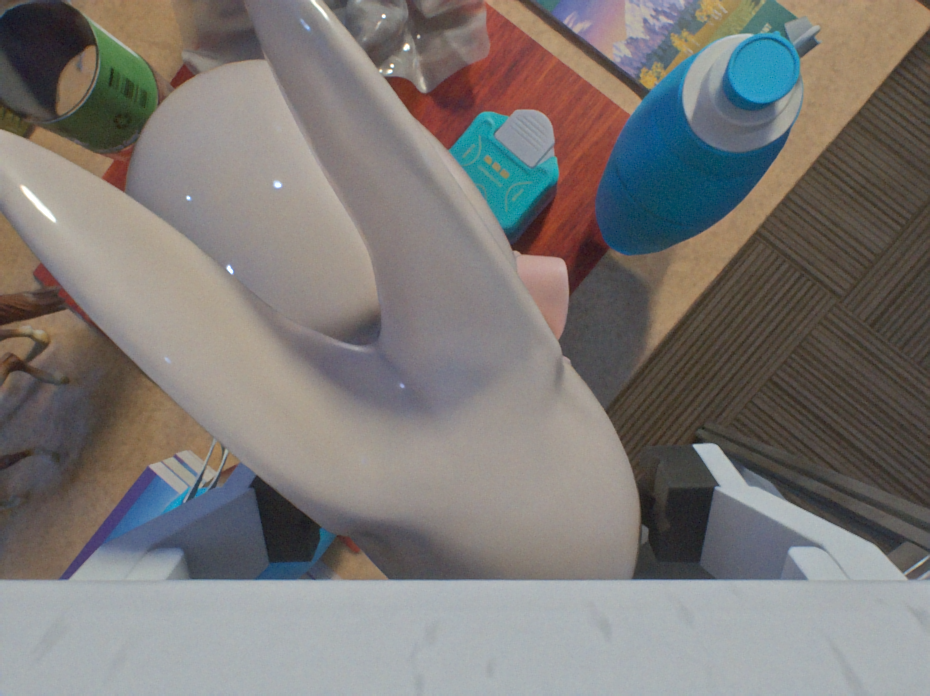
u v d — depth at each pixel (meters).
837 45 0.421
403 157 0.069
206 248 0.106
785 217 1.187
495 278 0.078
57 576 0.494
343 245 0.105
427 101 0.449
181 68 0.467
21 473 0.495
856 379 1.182
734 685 0.053
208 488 0.268
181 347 0.068
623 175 0.304
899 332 1.172
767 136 0.237
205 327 0.072
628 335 0.442
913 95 1.156
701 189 0.269
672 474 0.102
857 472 1.187
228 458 0.476
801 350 1.191
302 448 0.079
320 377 0.086
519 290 0.080
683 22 0.426
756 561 0.093
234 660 0.056
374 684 0.054
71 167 0.070
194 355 0.069
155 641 0.059
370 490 0.085
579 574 0.092
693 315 1.210
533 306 0.084
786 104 0.227
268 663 0.056
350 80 0.066
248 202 0.104
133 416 0.483
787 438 1.199
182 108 0.115
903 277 1.168
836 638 0.058
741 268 1.198
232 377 0.073
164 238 0.075
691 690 0.053
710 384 1.211
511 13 0.443
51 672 0.055
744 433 1.207
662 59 0.428
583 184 0.439
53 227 0.063
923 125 1.156
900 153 1.162
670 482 0.100
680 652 0.057
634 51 0.430
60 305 0.487
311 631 0.060
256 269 0.104
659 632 0.059
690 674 0.055
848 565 0.078
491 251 0.076
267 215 0.104
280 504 0.101
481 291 0.079
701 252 0.435
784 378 1.196
